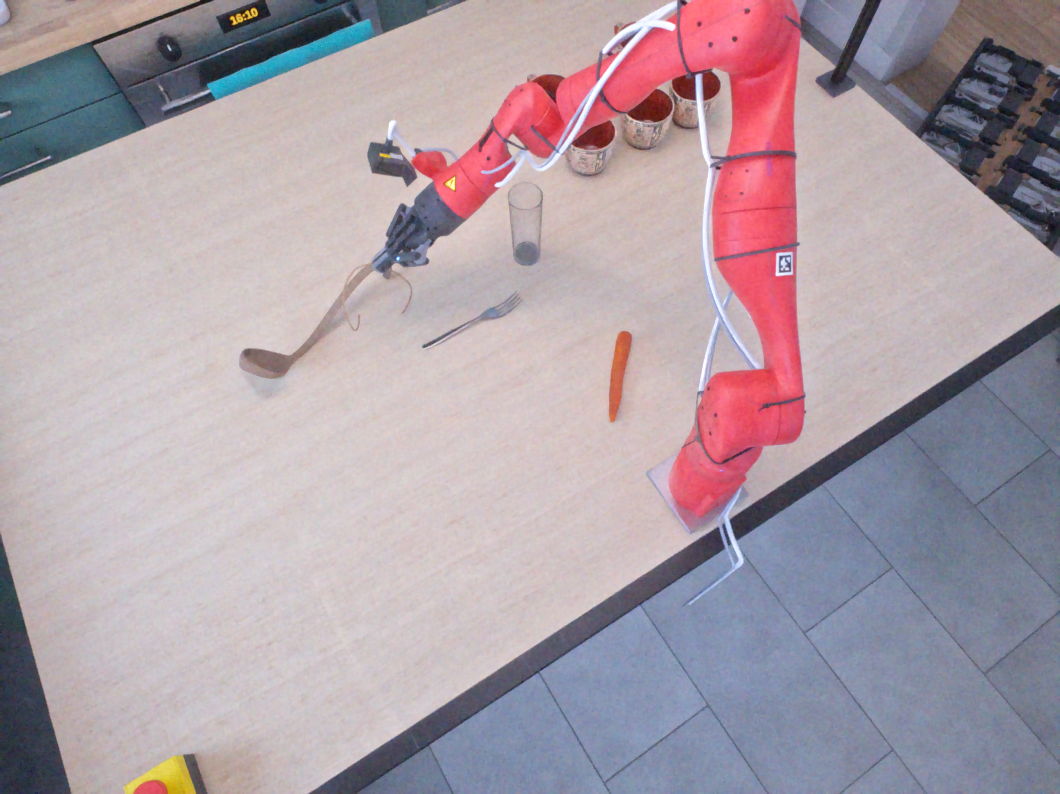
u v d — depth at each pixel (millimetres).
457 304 1224
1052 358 2004
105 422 1130
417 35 1535
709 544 1037
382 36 1535
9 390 1157
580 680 1638
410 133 1406
